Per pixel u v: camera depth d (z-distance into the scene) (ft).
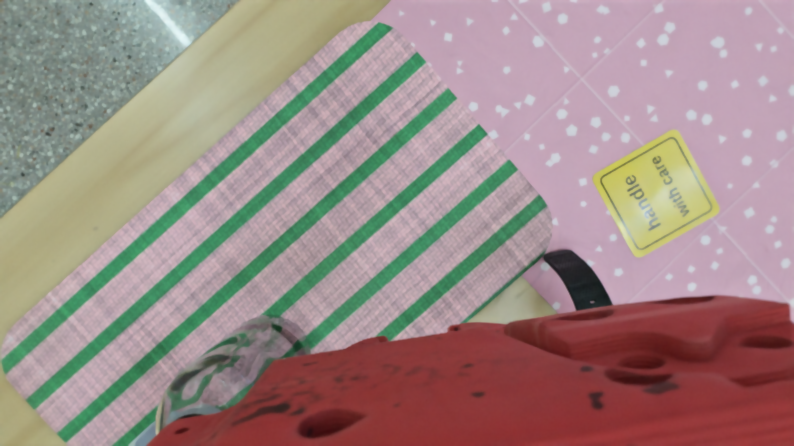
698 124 0.671
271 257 0.679
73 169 0.677
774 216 0.678
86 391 0.689
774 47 0.666
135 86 3.645
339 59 0.664
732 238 0.681
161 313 0.683
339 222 0.676
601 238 0.682
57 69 3.638
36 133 3.664
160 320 0.684
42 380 0.688
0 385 0.694
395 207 0.675
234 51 0.669
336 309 0.683
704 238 0.682
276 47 0.668
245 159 0.672
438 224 0.677
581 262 0.631
